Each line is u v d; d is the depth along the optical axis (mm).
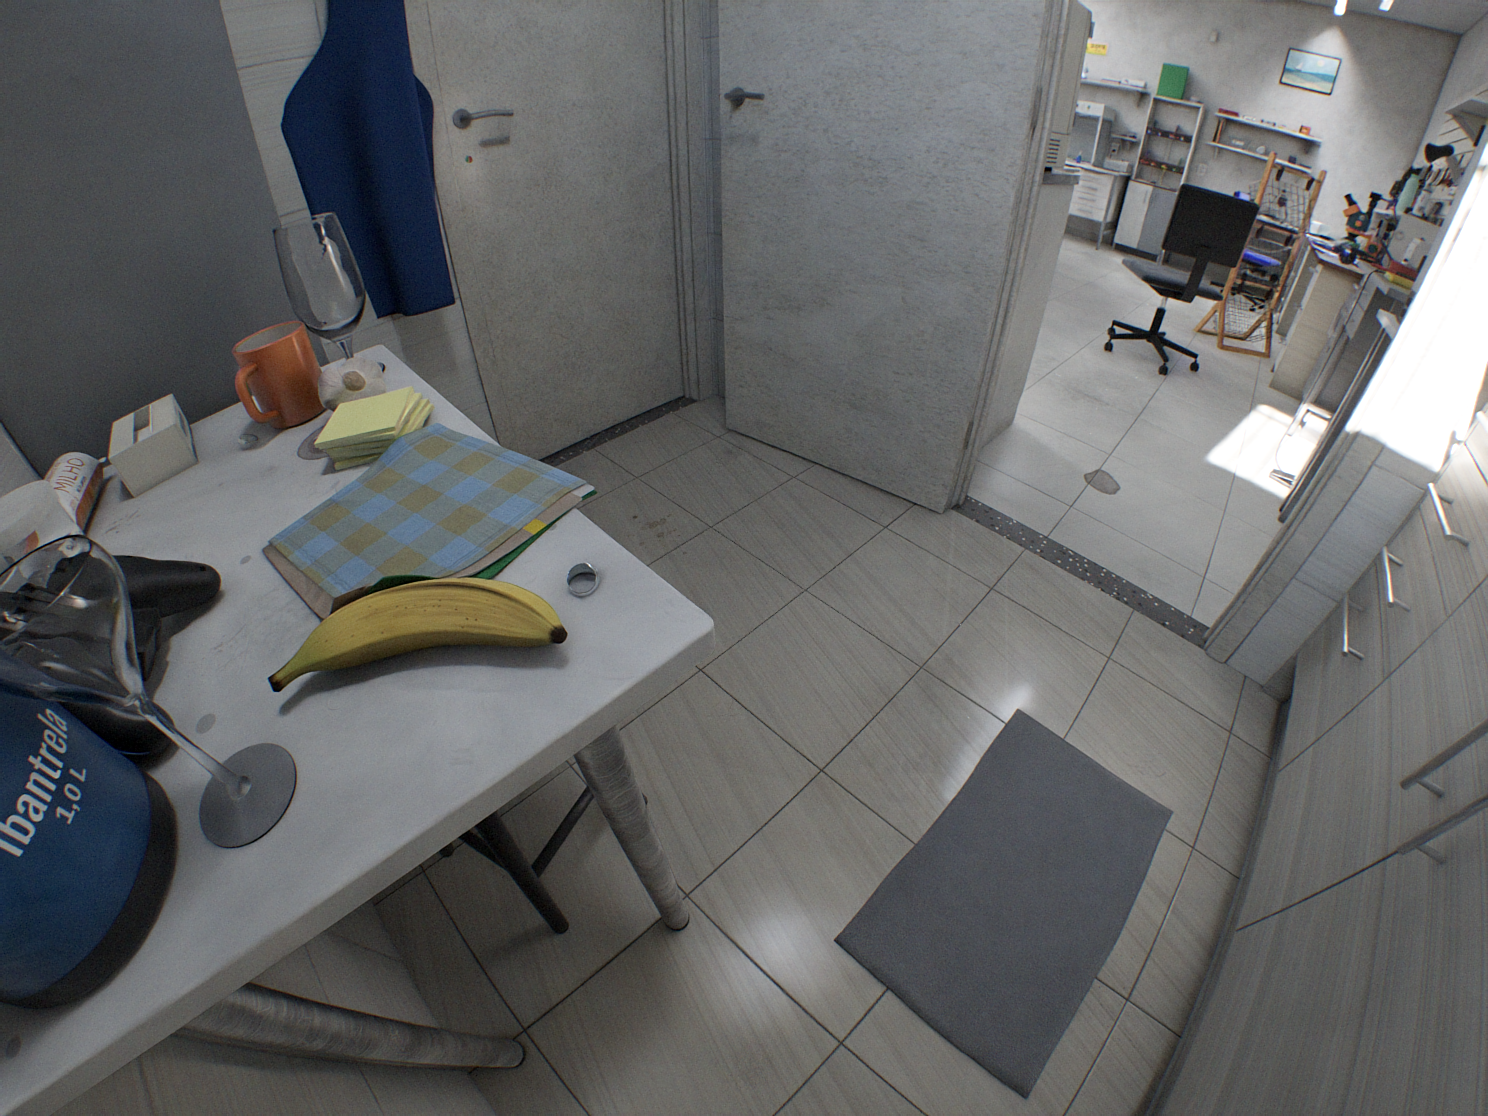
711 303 1886
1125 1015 664
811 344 1533
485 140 1157
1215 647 1169
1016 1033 663
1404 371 661
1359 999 328
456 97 1050
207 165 434
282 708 262
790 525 1554
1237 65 3445
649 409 2022
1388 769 497
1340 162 3267
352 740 252
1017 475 1754
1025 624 1288
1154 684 1142
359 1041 340
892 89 1011
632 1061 655
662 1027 695
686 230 1675
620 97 1324
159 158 393
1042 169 1014
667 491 1668
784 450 1835
